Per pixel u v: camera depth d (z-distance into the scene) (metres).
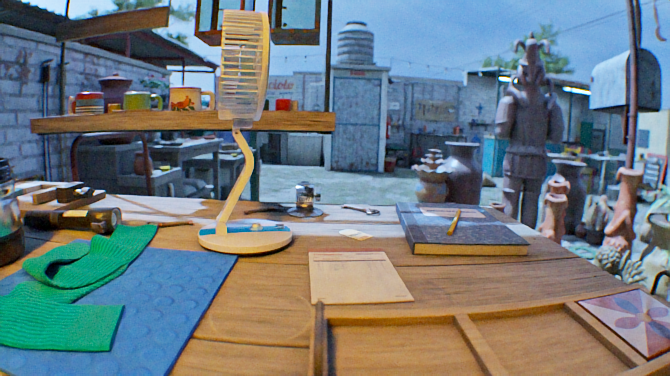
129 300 0.265
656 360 0.148
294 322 0.268
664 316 0.195
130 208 0.583
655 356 0.155
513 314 0.256
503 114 2.499
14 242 0.301
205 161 3.919
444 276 0.360
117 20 0.769
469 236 0.444
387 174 6.823
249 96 0.382
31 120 0.717
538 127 2.417
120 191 2.013
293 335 0.250
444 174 2.627
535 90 2.367
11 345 0.160
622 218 1.372
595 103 2.136
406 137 8.344
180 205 0.627
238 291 0.315
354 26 6.846
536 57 2.192
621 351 0.173
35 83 1.514
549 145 6.803
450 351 0.217
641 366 0.149
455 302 0.302
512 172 2.573
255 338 0.242
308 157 7.718
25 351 0.164
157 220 0.523
